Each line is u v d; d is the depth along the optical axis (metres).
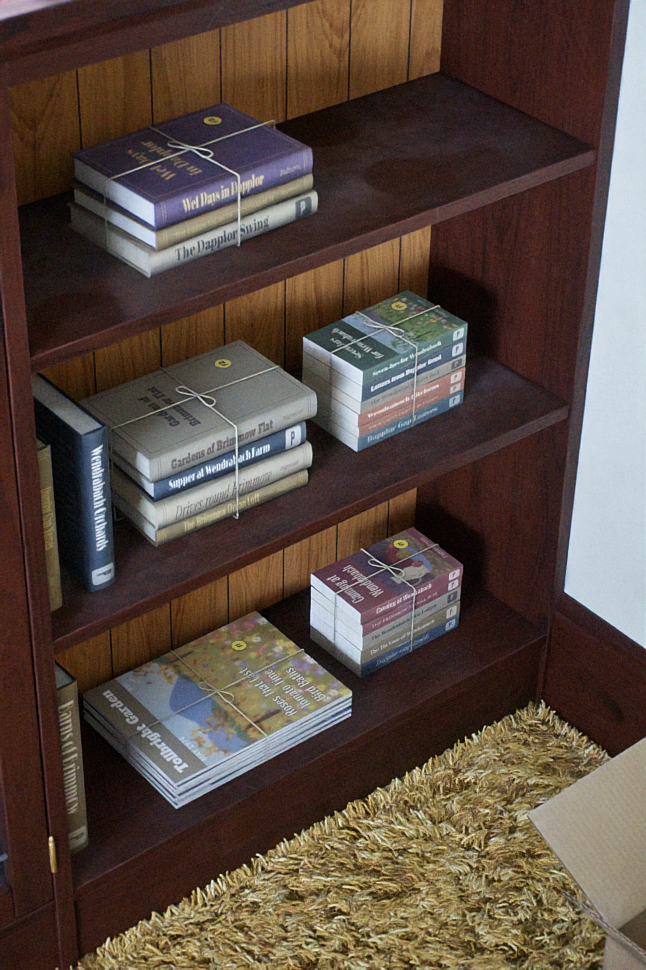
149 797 2.399
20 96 2.050
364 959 2.369
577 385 2.440
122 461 2.208
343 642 2.586
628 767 2.148
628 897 2.063
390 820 2.561
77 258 2.021
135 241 1.996
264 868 2.498
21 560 1.972
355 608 2.532
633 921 2.056
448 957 2.376
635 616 2.545
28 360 1.856
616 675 2.592
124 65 2.116
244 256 2.031
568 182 2.313
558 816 2.087
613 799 2.120
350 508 2.275
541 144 2.260
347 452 2.360
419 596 2.585
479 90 2.381
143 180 1.989
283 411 2.214
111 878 2.308
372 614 2.540
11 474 1.910
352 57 2.324
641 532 2.476
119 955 2.375
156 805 2.388
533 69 2.292
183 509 2.185
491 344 2.539
